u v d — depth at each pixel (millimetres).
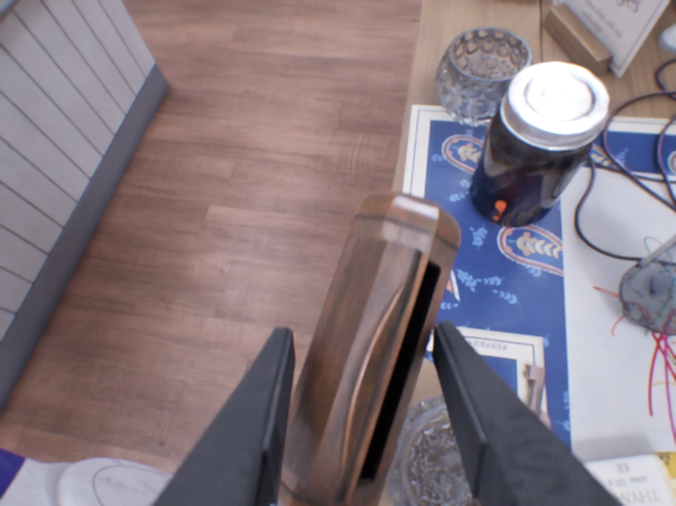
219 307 1230
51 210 1209
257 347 1167
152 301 1255
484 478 73
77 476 214
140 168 1493
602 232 393
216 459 68
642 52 495
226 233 1343
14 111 1059
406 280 91
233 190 1418
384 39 1706
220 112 1588
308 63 1675
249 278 1265
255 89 1631
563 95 302
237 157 1482
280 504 101
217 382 1132
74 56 1214
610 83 477
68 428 1106
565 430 321
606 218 400
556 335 354
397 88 1577
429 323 110
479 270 386
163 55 1763
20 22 1043
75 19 1200
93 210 1366
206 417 1093
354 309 95
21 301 1153
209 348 1176
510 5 551
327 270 1258
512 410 76
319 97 1586
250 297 1237
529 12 542
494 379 85
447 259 111
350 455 87
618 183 416
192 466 67
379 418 121
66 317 1252
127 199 1434
